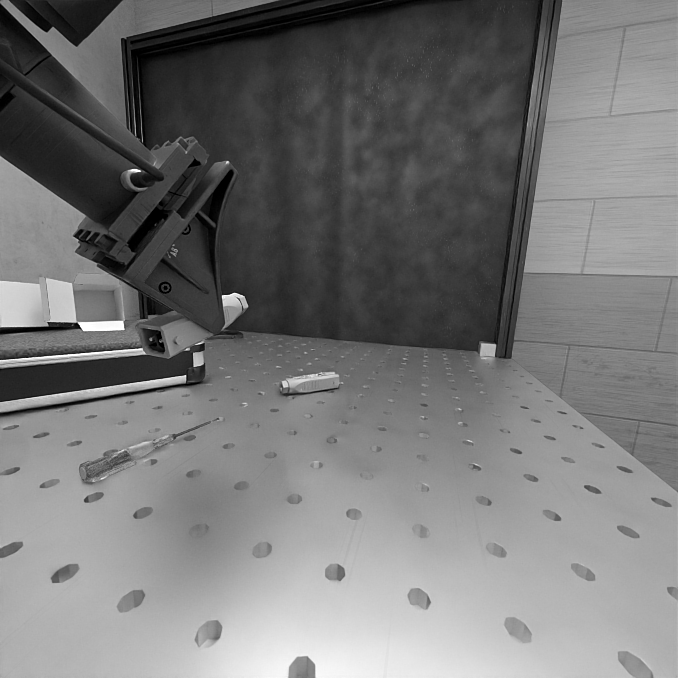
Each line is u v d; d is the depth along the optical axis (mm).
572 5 858
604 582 186
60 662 136
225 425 368
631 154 870
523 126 760
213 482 263
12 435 325
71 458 288
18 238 966
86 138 155
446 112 829
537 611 167
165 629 151
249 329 1090
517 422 413
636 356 938
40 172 157
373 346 915
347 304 974
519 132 781
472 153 829
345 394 493
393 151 874
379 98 869
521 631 162
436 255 889
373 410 433
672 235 871
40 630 148
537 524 230
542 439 367
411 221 885
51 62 145
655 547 214
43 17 129
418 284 909
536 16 736
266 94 966
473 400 491
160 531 209
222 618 157
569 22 866
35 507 226
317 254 989
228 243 1065
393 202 892
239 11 888
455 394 516
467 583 181
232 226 1050
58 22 134
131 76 1022
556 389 1015
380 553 199
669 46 814
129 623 153
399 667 139
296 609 163
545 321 995
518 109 775
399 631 154
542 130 728
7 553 195
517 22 752
